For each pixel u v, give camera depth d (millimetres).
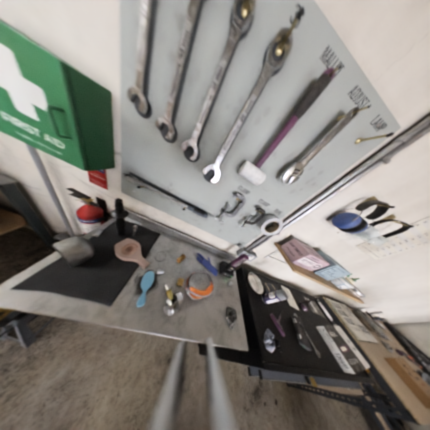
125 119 342
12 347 548
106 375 615
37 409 482
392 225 519
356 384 628
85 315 307
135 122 345
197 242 710
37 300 287
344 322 884
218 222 574
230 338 440
